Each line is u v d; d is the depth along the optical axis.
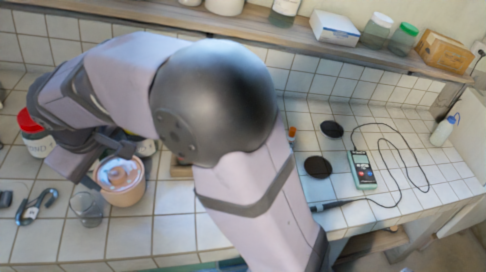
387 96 1.255
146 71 0.101
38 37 0.228
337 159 0.858
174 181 0.441
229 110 0.123
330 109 1.030
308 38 0.675
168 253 0.335
